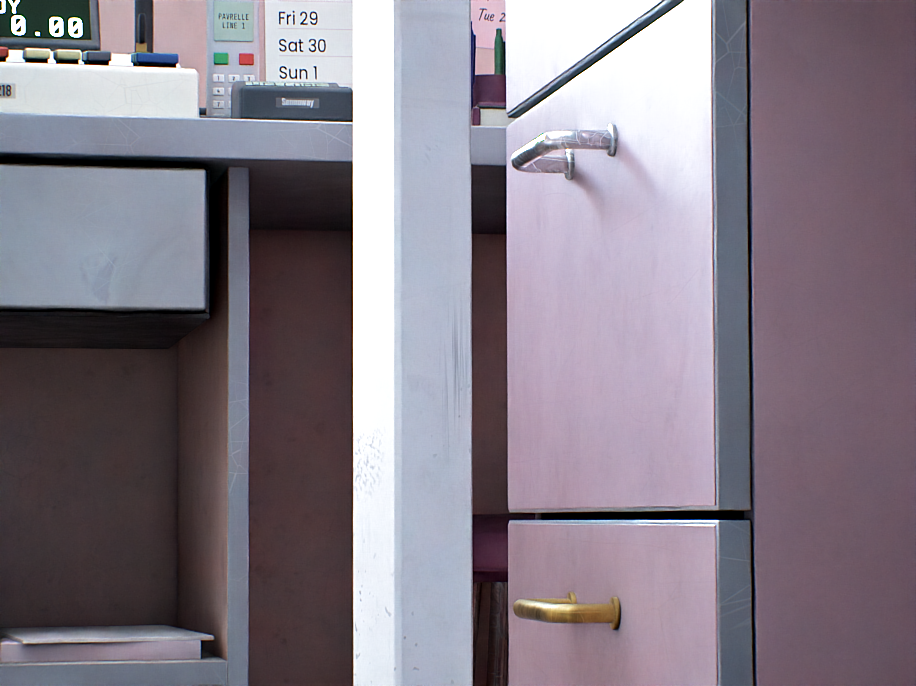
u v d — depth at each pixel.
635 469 1.338
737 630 1.197
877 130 1.224
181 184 2.074
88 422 2.538
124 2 2.567
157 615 2.541
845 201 1.219
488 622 2.609
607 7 1.402
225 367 2.127
